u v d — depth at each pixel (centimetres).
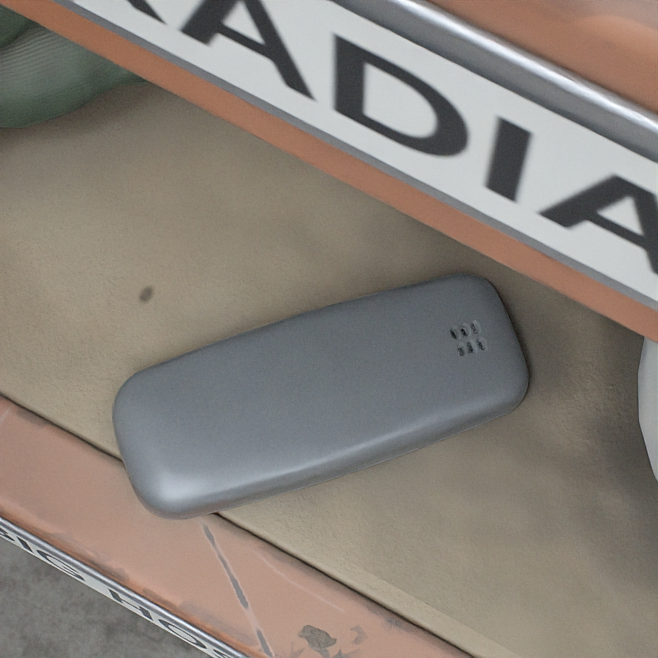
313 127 17.0
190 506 52.7
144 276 56.3
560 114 14.3
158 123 57.9
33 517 53.8
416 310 54.4
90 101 55.7
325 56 15.5
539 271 17.7
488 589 53.1
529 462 54.4
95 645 67.7
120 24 17.2
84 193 57.2
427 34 14.3
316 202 57.1
